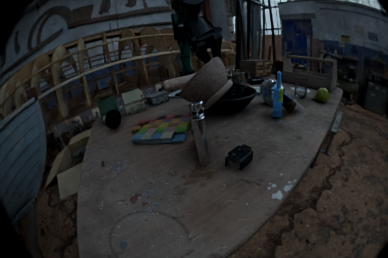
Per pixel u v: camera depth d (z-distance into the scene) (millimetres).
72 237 620
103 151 384
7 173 249
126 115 660
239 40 1685
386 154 782
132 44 1761
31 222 472
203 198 222
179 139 381
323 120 384
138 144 400
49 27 2059
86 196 226
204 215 193
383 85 1264
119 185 259
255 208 190
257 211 185
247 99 455
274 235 676
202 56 374
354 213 544
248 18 1589
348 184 784
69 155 619
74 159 640
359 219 476
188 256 137
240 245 151
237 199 211
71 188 390
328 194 797
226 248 143
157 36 1963
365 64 1749
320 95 500
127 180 272
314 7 2174
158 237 163
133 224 181
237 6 1412
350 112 1890
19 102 827
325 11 1988
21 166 404
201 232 169
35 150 549
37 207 728
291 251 544
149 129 438
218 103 450
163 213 201
